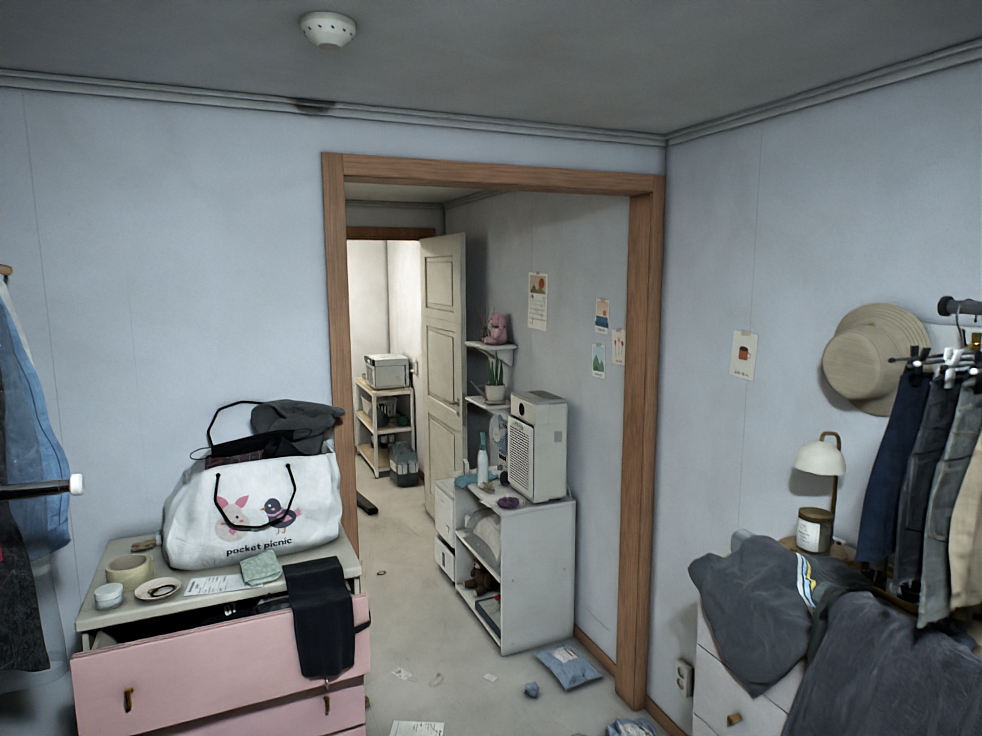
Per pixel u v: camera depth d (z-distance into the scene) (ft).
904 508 3.058
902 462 3.140
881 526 3.159
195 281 5.515
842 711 3.538
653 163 7.275
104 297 5.255
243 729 4.771
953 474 2.945
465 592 11.082
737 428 6.556
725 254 6.552
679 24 3.928
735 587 4.658
